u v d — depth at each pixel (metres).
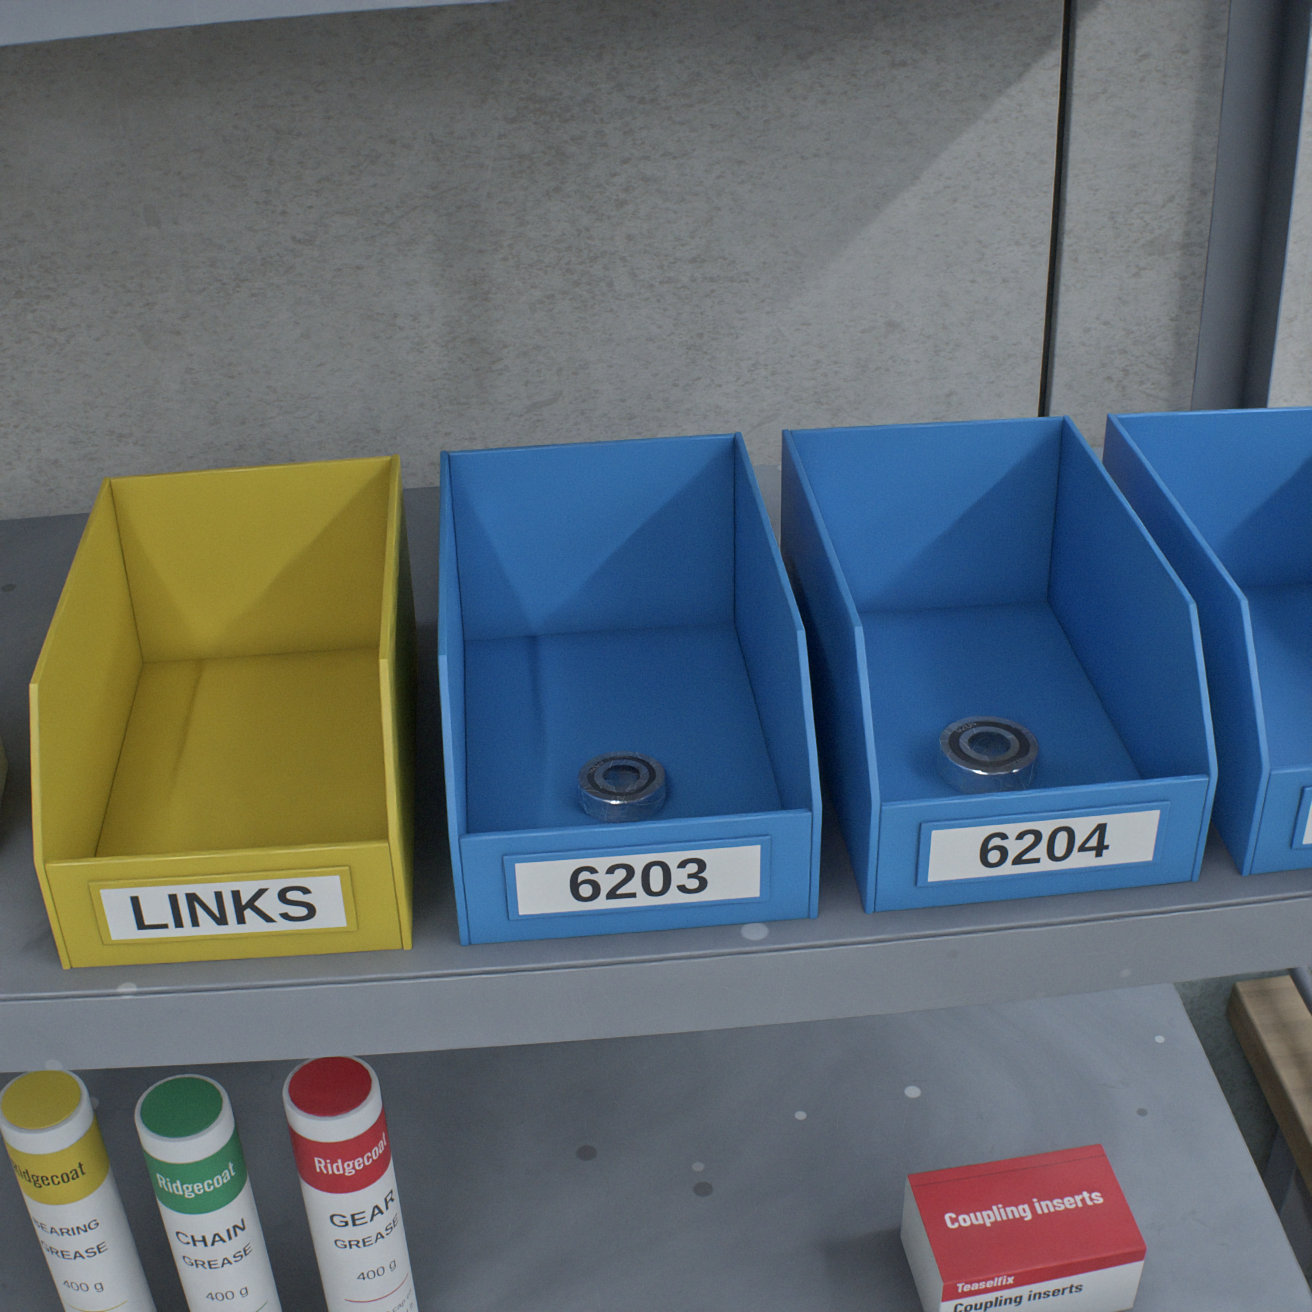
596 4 0.997
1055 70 1.037
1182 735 0.778
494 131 1.031
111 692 0.867
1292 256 1.110
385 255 1.064
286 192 1.038
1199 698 0.754
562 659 0.937
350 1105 0.943
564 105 1.026
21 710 0.917
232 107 1.008
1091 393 1.150
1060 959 0.769
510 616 0.951
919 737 0.870
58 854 0.744
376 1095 0.953
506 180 1.047
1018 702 0.892
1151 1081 1.251
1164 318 1.127
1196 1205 1.151
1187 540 0.821
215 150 1.020
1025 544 0.955
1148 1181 1.172
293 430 1.117
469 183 1.046
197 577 0.923
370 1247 0.991
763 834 0.741
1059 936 0.762
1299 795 0.757
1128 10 1.021
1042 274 1.105
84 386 1.088
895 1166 1.196
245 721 0.897
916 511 0.940
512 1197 1.184
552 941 0.759
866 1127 1.228
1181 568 0.831
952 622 0.958
